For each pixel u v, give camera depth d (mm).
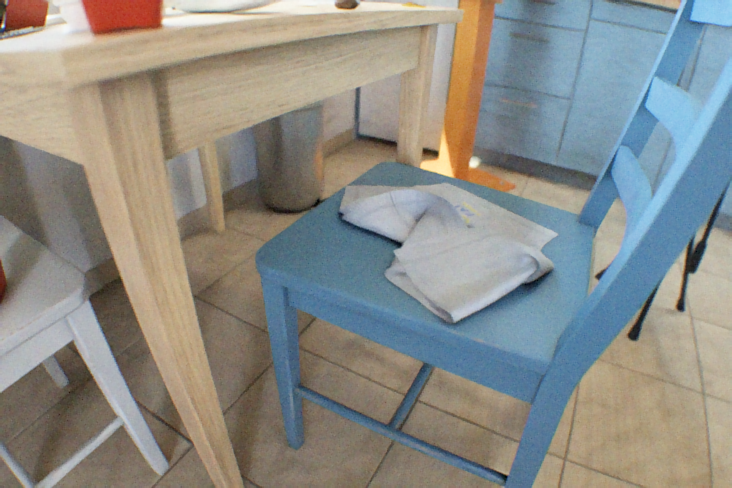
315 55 509
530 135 1832
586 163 1764
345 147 2175
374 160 2036
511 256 517
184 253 1321
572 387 402
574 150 1764
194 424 513
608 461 753
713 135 242
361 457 772
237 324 1065
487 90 1829
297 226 601
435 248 539
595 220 636
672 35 460
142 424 628
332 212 640
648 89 509
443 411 870
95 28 255
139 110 304
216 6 396
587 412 859
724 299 1202
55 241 984
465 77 1551
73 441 740
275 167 1442
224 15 374
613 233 1539
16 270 484
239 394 883
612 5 1408
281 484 717
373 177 754
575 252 575
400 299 477
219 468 581
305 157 1442
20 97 366
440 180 757
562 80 1649
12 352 413
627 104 1561
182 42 277
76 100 282
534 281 514
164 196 356
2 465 664
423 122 897
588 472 736
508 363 432
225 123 413
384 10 517
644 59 1445
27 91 352
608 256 1399
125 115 294
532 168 1964
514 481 520
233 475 626
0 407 775
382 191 702
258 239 1407
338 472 744
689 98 374
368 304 471
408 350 497
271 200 1525
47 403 806
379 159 2050
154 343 433
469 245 543
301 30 388
